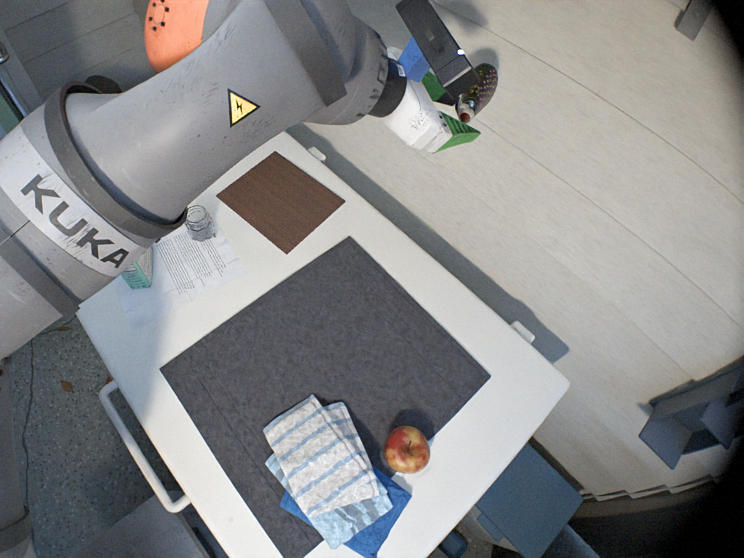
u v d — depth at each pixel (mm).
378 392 694
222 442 653
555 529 968
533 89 596
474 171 777
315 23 269
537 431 1097
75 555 712
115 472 1359
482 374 709
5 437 356
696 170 470
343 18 286
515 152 691
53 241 265
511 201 745
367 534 569
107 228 281
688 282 555
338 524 557
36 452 1382
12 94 1627
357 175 1112
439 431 665
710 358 568
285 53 264
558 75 557
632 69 464
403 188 975
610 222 616
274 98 274
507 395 694
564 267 742
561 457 1066
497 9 559
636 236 579
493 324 762
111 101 259
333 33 280
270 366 717
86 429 1431
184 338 748
